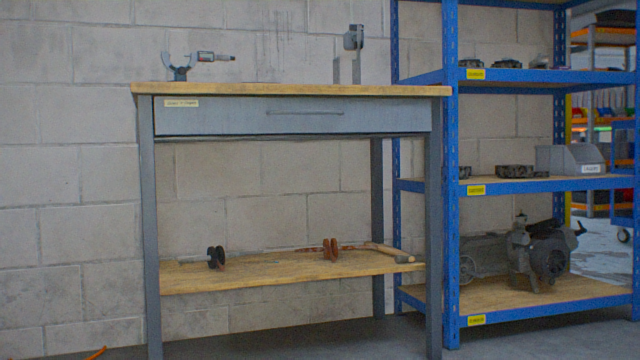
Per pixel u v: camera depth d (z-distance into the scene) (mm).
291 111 1525
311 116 1585
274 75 2087
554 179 1974
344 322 2193
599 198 5046
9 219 1835
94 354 1862
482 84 2278
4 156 1820
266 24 2068
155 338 1502
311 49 2127
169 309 2014
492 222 2424
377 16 2205
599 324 2100
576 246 2208
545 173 2047
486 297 2086
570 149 2325
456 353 1842
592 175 2134
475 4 2328
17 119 1827
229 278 1650
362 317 2252
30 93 1835
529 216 2484
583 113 5304
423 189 2009
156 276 1494
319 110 1552
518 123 2439
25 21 1823
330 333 2067
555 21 2464
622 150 5114
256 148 2081
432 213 1747
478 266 2186
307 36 2122
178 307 2028
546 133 2489
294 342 1979
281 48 2090
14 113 1823
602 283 2252
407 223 2295
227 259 1935
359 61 1944
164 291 1544
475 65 1922
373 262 1834
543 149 2275
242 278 1646
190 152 2007
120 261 1956
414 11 2253
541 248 2051
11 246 1841
